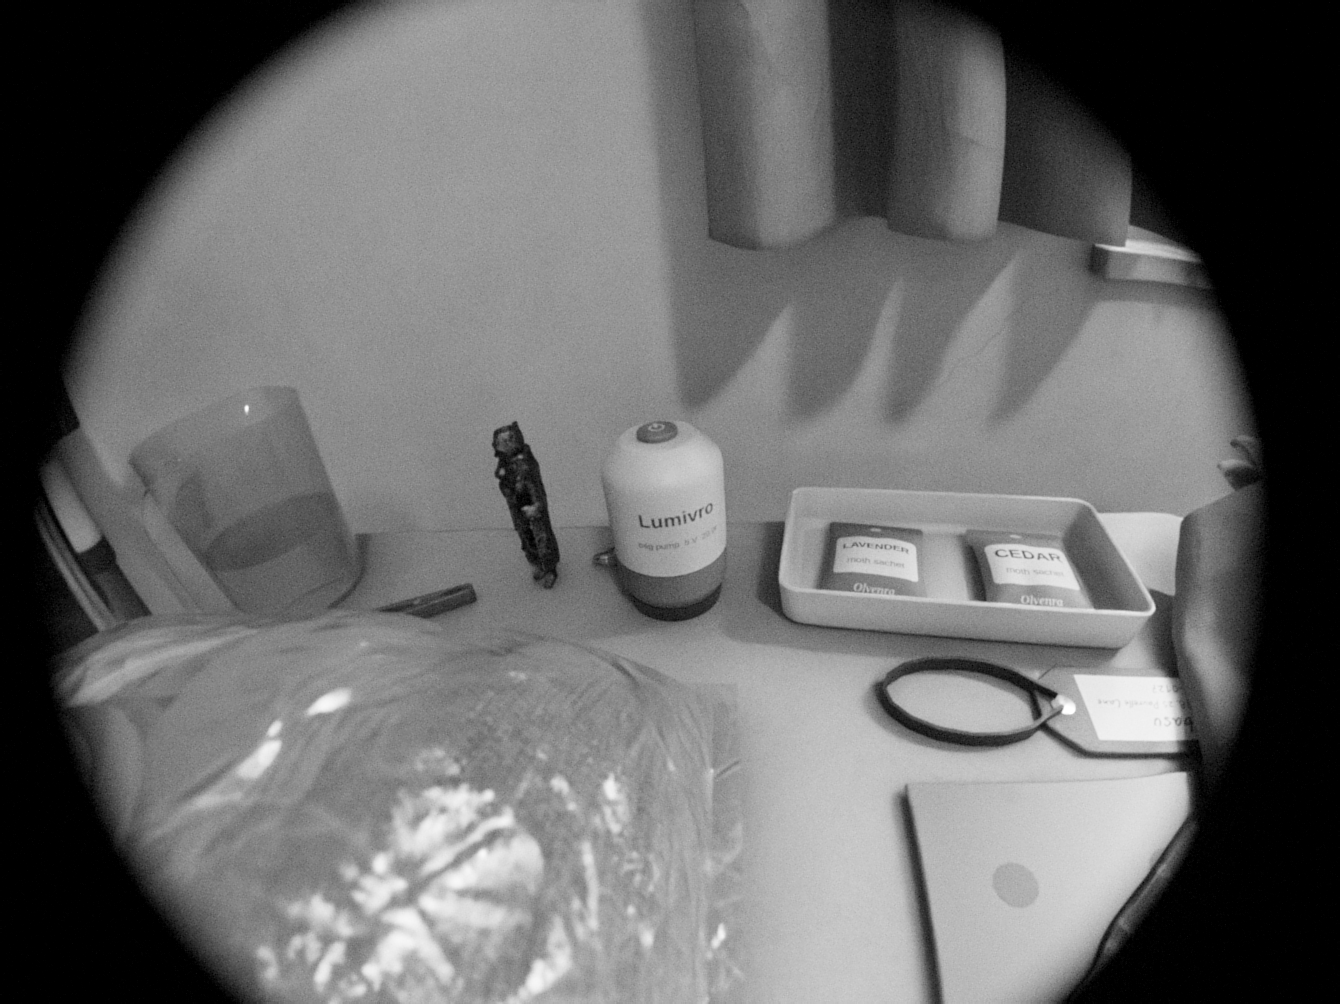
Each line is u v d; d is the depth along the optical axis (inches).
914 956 6.81
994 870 7.33
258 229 19.57
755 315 19.51
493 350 21.60
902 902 7.45
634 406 22.22
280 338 22.34
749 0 9.43
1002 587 11.65
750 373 20.79
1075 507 13.04
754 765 9.72
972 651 11.14
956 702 10.18
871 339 19.41
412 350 22.01
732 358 20.55
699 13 11.33
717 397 21.53
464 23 14.95
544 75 15.78
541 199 18.10
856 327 19.24
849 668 11.26
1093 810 7.70
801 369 20.43
